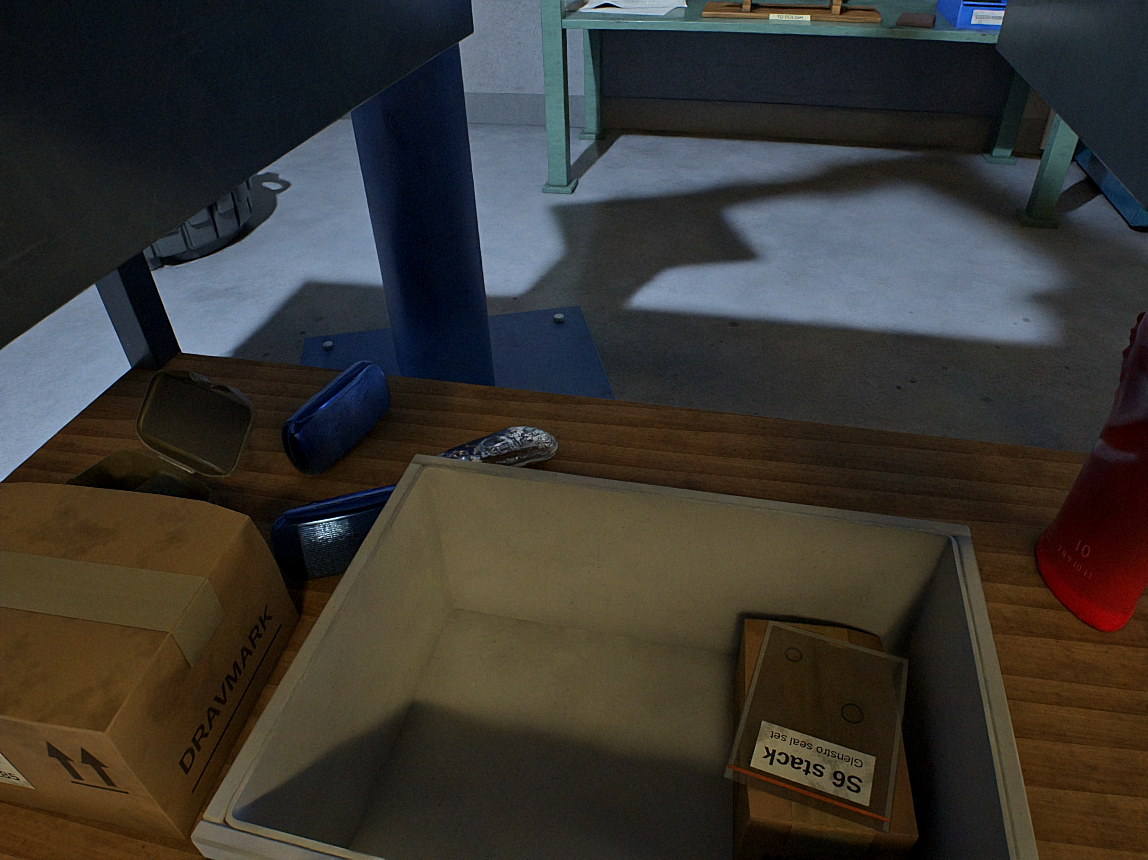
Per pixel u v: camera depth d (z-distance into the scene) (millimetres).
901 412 1244
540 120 2490
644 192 2015
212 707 553
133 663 480
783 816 448
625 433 874
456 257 1066
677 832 520
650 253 1728
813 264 1665
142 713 474
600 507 563
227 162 290
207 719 547
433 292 1080
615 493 551
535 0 2271
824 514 526
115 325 979
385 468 838
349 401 841
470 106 2513
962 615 461
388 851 514
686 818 527
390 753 572
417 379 972
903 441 848
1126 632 637
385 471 834
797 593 571
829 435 860
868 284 1588
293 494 809
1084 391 1275
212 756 555
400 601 560
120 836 528
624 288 1601
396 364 1377
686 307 1532
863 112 2252
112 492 609
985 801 384
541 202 1981
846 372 1338
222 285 1674
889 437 854
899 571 535
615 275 1648
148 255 1703
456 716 595
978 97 2156
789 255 1702
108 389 977
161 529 575
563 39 1812
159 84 250
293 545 684
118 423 918
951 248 1714
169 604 517
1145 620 646
